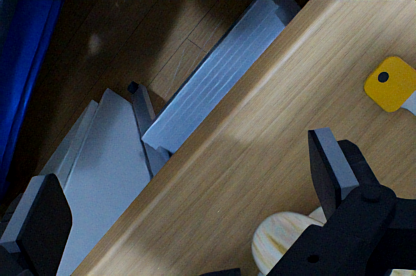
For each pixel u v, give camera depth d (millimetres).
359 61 205
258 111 213
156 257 251
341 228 110
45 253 138
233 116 214
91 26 1016
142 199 248
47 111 1107
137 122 1069
